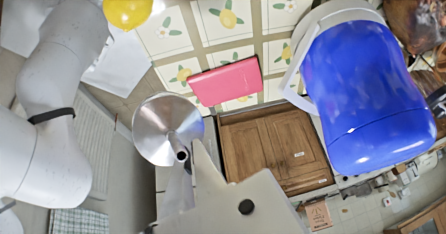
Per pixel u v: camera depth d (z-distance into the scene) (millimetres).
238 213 65
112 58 466
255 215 62
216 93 415
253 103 495
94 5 337
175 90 402
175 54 328
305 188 1369
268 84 444
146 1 191
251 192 71
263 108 1871
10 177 141
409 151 174
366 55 220
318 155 1494
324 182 1372
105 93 1327
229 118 1852
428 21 230
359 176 1328
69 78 264
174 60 341
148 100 182
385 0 281
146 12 200
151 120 177
